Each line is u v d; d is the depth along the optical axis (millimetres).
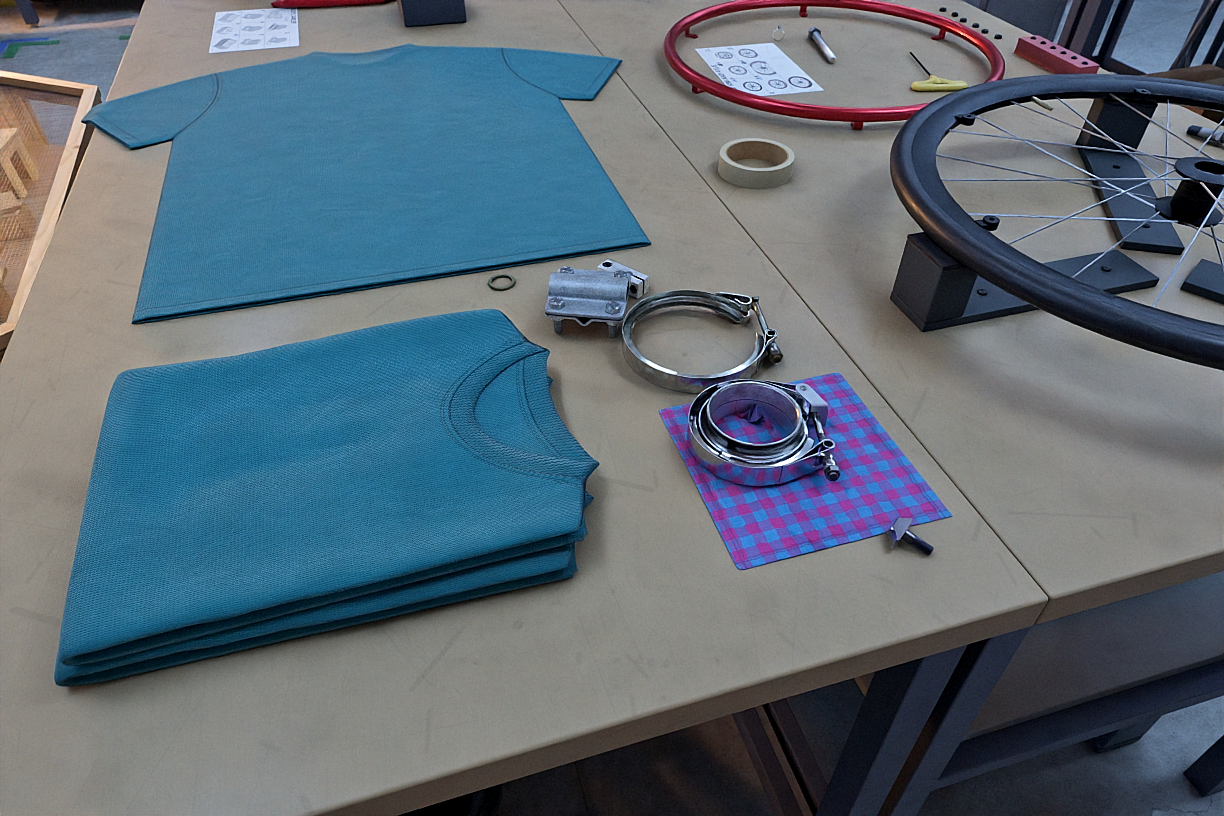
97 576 521
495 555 551
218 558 540
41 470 646
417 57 1325
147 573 527
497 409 662
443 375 683
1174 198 828
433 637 537
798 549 591
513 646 532
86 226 925
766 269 871
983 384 732
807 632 541
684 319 803
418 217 940
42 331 780
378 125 1127
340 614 527
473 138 1099
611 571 577
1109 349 771
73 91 1927
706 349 767
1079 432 687
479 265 862
